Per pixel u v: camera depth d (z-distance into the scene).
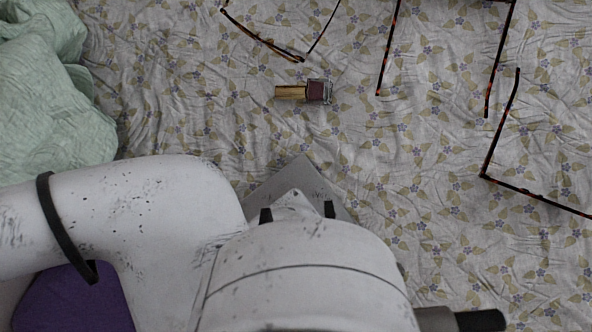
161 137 0.497
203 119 0.487
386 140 0.452
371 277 0.104
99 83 0.512
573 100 0.420
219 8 0.484
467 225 0.440
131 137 0.504
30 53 0.387
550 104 0.424
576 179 0.421
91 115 0.421
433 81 0.443
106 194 0.169
